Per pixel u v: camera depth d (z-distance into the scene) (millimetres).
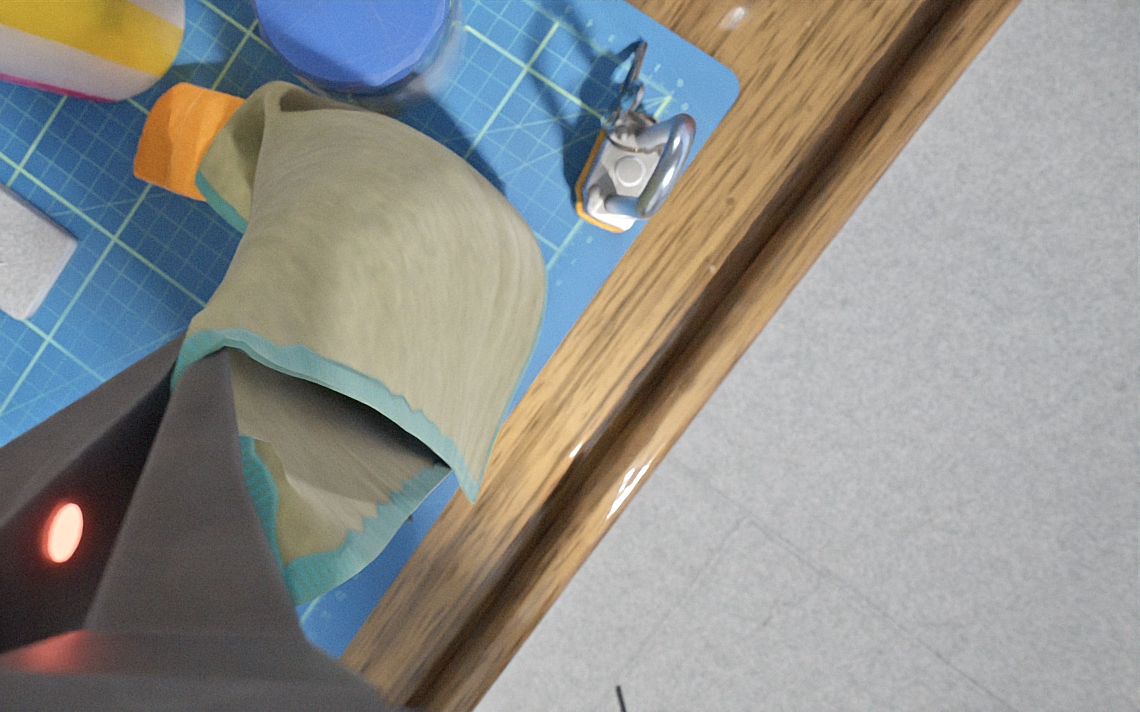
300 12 275
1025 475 1016
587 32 353
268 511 119
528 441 361
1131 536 1004
